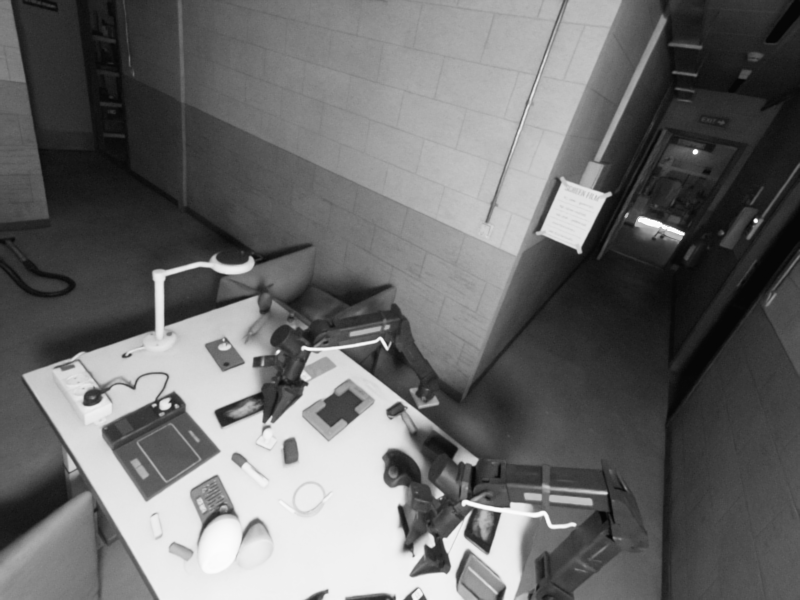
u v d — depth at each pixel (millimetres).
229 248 3640
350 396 1310
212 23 3191
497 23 1913
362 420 1242
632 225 8870
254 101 3105
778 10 2384
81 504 979
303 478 1037
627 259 6521
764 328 2142
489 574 920
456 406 2502
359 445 1160
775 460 1497
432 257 2420
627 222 8924
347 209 2766
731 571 1441
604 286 5119
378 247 2669
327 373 1387
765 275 4508
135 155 4490
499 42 1925
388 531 973
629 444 2603
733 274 3200
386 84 2354
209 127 3542
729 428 1952
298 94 2806
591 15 1690
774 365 1845
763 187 3789
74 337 2314
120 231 3470
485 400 2618
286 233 3234
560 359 3295
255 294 1874
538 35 1820
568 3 1729
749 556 1387
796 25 2557
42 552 912
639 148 5156
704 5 1947
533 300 3343
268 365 926
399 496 1055
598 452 2468
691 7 2009
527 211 2011
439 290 2442
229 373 1290
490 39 1947
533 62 1853
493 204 2085
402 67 2266
